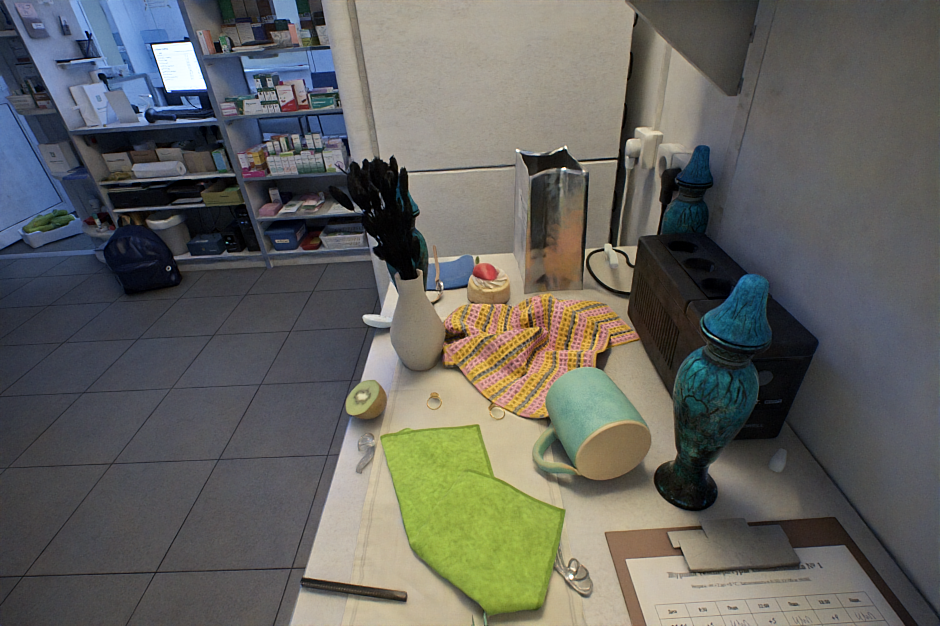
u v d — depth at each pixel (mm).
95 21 4702
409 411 616
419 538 446
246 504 1496
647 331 672
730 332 363
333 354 2144
